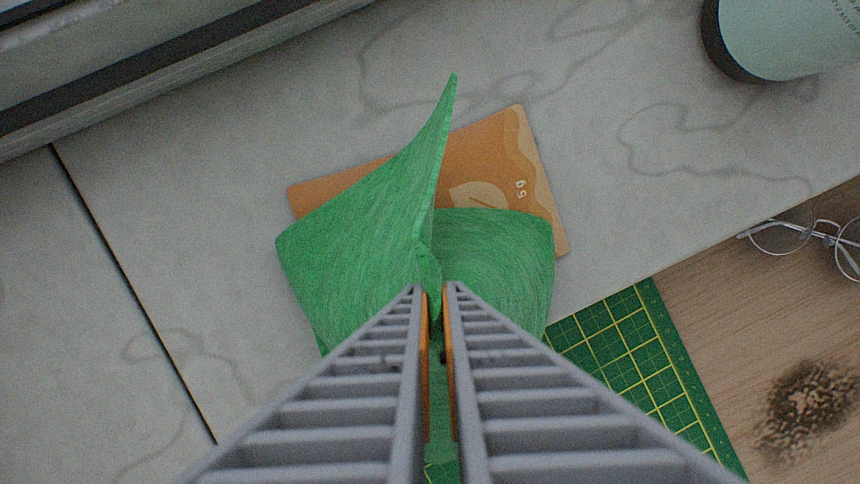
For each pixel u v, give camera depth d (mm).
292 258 259
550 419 73
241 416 281
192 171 267
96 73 248
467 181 277
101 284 268
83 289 267
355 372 99
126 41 220
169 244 269
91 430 273
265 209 273
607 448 72
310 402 82
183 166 267
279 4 253
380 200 227
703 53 290
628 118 289
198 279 272
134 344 272
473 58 277
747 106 295
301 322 280
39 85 224
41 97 246
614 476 63
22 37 187
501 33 278
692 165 295
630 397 463
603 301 453
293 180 273
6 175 259
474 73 278
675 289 462
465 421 73
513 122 279
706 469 60
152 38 228
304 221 259
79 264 266
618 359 459
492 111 281
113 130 262
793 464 489
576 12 281
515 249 242
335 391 90
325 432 73
